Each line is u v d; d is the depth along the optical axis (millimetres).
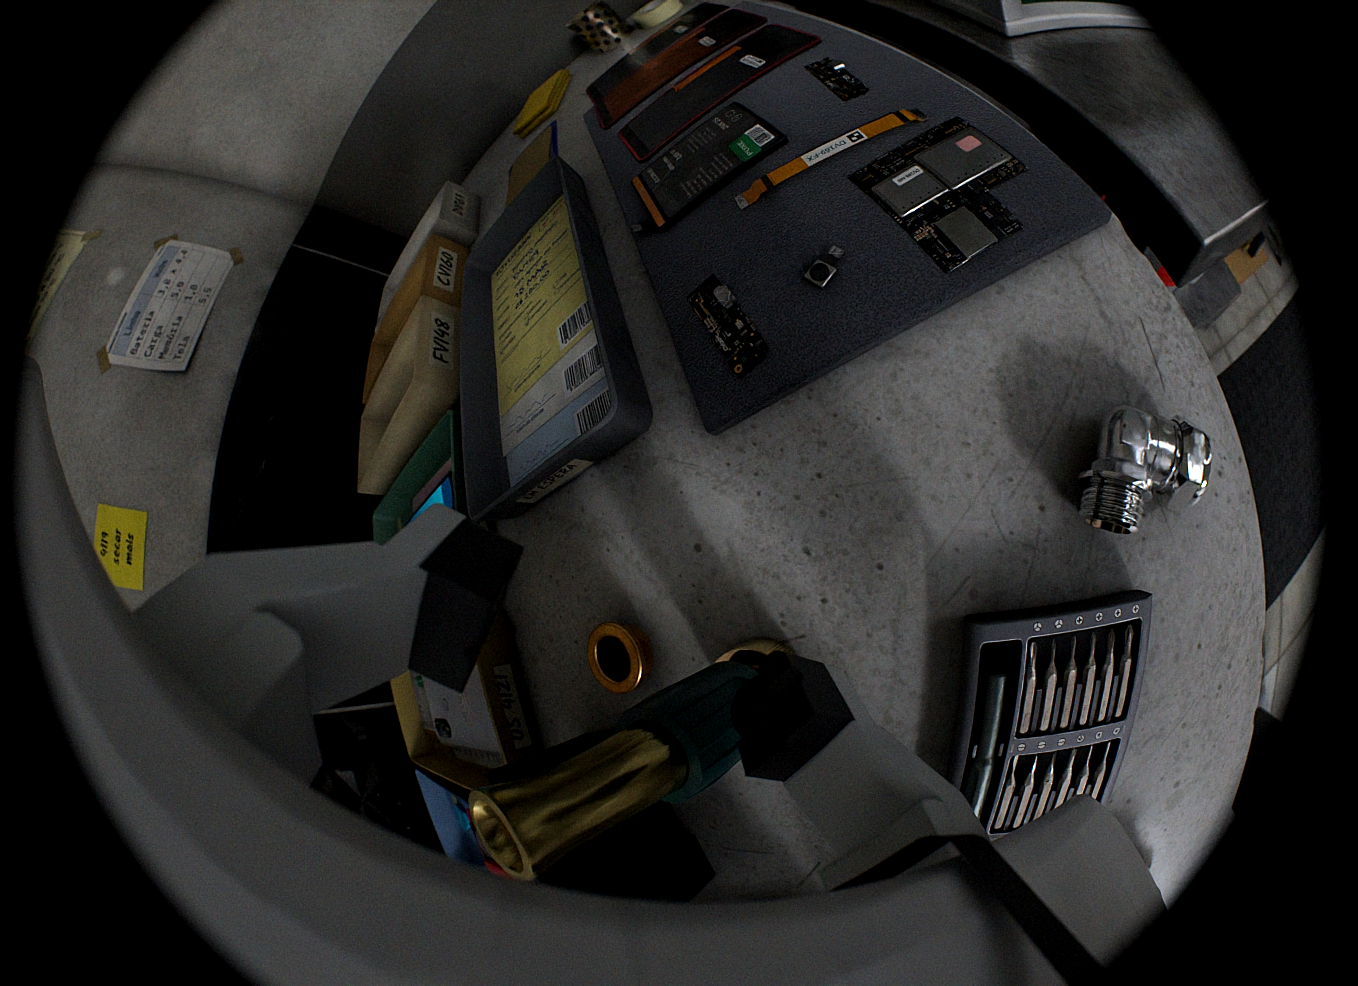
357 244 442
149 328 150
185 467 195
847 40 117
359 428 389
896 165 108
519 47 303
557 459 166
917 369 112
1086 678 59
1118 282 64
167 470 175
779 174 136
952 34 84
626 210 195
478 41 272
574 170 234
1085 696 57
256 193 282
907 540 109
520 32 281
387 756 269
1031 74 63
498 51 298
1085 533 74
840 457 126
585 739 157
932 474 107
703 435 159
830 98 125
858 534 119
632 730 77
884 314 112
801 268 131
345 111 272
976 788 70
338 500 341
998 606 89
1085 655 64
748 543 142
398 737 288
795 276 132
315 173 332
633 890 99
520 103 391
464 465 219
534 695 206
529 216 263
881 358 119
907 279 108
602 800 56
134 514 129
